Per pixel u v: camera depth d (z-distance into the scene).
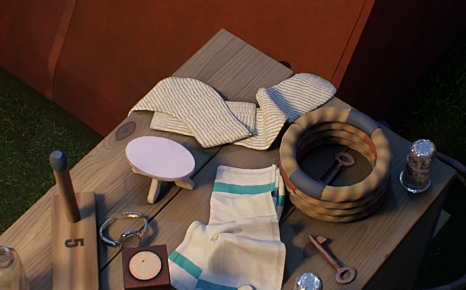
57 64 2.531
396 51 2.403
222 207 1.413
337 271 1.370
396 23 2.287
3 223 2.462
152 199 1.417
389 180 1.410
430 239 1.597
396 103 2.657
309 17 2.121
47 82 2.584
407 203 1.430
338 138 1.469
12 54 2.622
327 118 1.416
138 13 2.361
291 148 1.383
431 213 1.481
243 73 1.558
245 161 1.468
